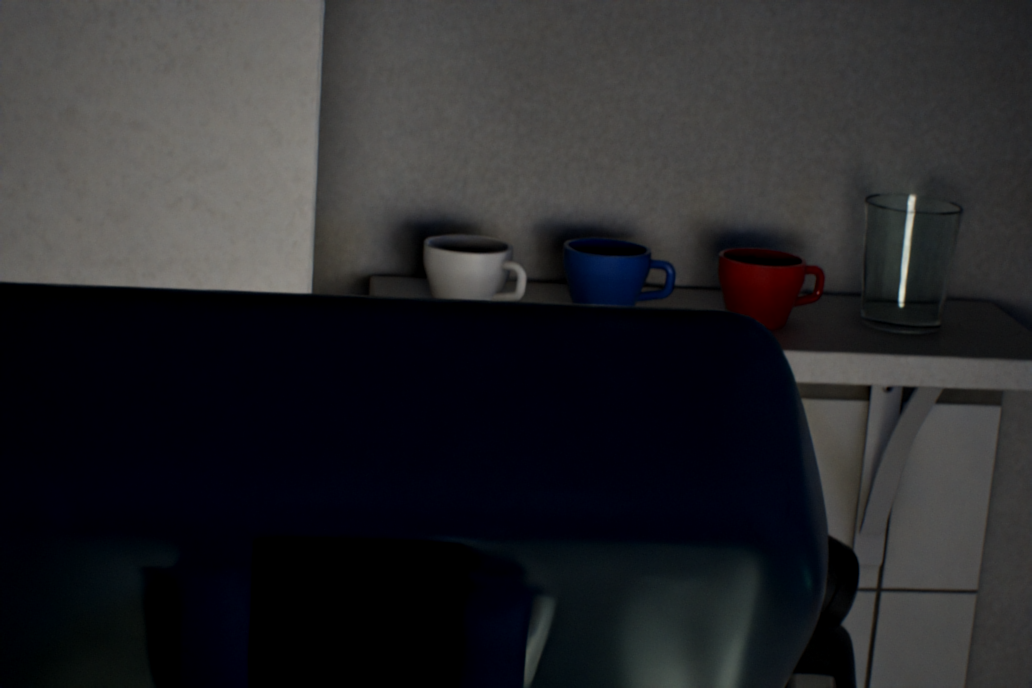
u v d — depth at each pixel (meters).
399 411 0.411
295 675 0.421
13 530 0.399
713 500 0.411
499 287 1.410
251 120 1.189
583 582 0.425
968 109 1.543
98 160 1.186
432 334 0.422
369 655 0.422
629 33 1.503
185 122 1.185
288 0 1.174
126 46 1.171
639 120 1.520
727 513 0.412
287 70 1.184
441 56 1.494
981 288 1.579
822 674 1.032
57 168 1.184
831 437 1.588
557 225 1.533
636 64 1.509
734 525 0.412
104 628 0.434
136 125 1.183
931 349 1.413
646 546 0.413
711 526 0.412
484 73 1.500
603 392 0.419
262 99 1.187
